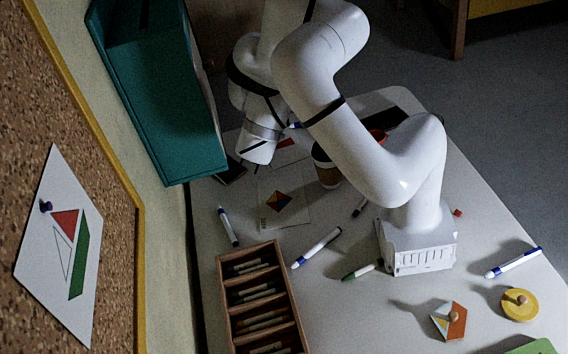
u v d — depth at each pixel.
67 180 0.379
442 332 0.659
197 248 0.874
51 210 0.320
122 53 0.633
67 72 0.434
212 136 0.773
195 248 0.950
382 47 2.369
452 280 0.731
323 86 0.523
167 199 0.818
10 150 0.298
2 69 0.313
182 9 0.760
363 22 0.585
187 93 0.705
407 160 0.566
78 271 0.350
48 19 0.459
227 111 2.154
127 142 0.655
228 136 1.127
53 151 0.366
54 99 0.399
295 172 0.989
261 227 0.885
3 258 0.255
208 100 0.799
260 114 0.789
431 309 0.699
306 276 0.787
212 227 0.909
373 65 2.248
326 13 0.569
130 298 0.453
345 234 0.841
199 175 0.825
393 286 0.743
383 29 2.520
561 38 2.179
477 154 1.666
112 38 0.646
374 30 2.528
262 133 0.798
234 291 0.780
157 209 0.723
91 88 0.552
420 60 2.215
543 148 1.629
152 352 0.498
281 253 0.833
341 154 0.555
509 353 0.610
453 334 0.653
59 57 0.422
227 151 1.083
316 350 0.682
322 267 0.795
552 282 0.691
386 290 0.739
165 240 0.717
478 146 1.696
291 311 0.734
